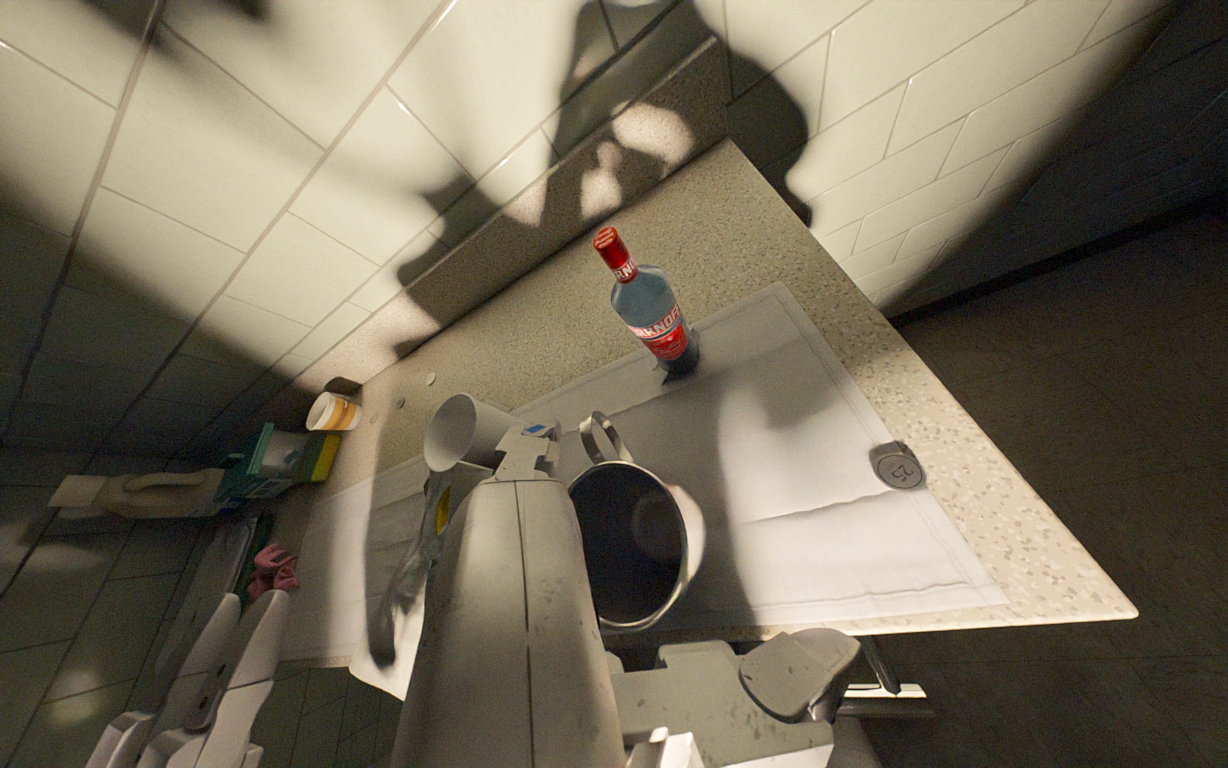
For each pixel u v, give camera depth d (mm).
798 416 215
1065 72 371
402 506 412
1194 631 552
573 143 334
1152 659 562
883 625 162
